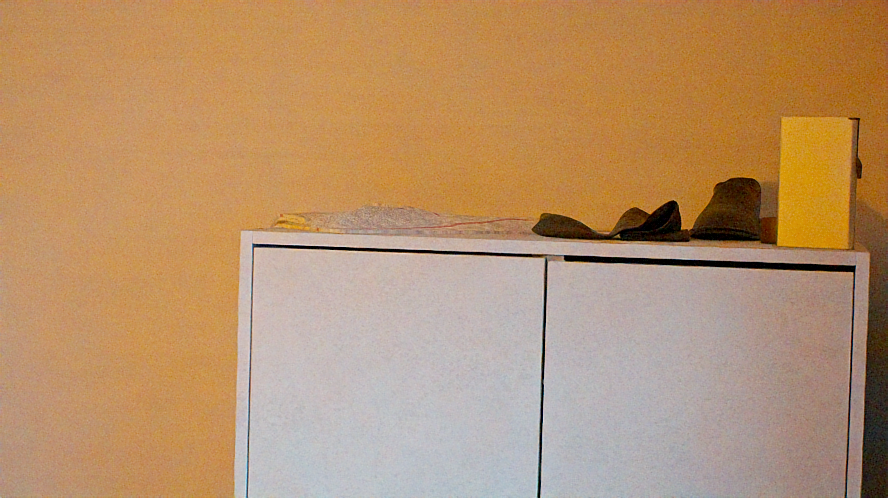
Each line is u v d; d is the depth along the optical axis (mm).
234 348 2960
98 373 3000
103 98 2985
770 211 2811
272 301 2389
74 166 2997
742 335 2289
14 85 3010
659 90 2834
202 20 2953
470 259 2344
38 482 3024
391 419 2367
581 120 2856
